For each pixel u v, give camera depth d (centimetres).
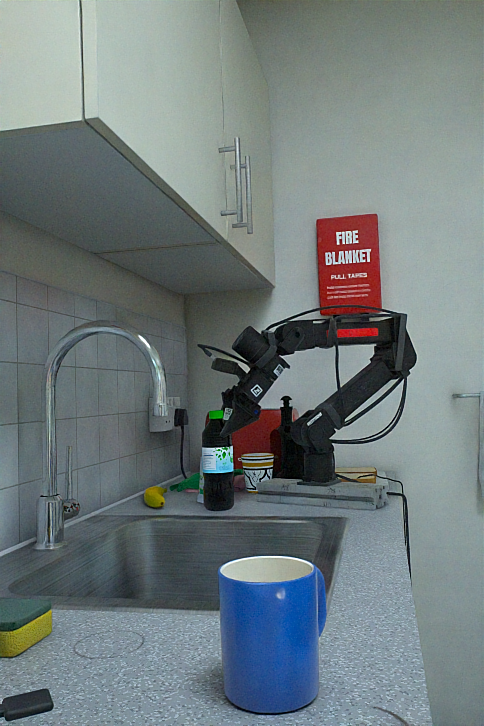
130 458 148.0
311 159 191.5
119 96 76.6
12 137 74.8
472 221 180.4
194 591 116.0
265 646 46.1
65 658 57.5
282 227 192.4
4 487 98.9
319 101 191.9
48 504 98.1
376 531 103.9
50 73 71.9
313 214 190.5
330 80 191.4
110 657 57.3
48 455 99.4
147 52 87.2
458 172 182.0
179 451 183.5
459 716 174.8
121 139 76.7
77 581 96.9
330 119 190.8
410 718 45.1
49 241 117.9
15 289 104.4
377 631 61.2
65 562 94.1
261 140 174.8
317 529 111.4
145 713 47.0
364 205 187.3
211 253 139.0
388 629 61.6
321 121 191.4
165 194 97.9
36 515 99.0
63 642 61.3
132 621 66.2
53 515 98.2
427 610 177.9
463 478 177.6
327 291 184.3
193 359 196.5
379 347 143.2
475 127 181.6
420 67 185.8
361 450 184.0
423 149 184.4
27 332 107.3
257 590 46.4
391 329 136.6
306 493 129.9
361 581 77.2
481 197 180.2
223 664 48.7
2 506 98.2
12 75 72.9
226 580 47.9
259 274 166.0
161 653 57.7
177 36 101.4
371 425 183.7
